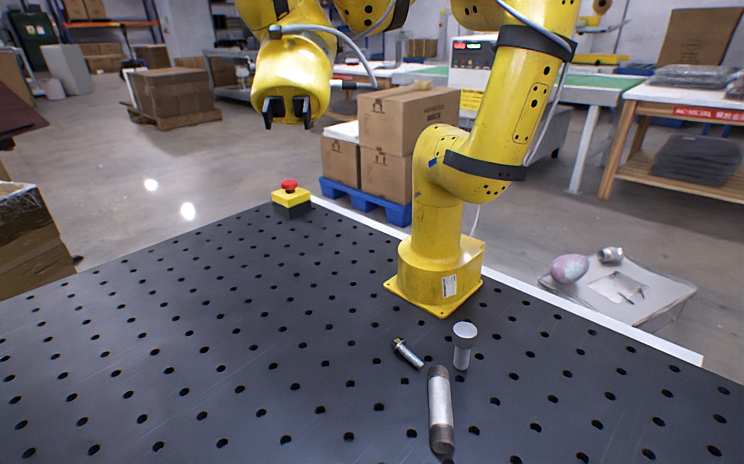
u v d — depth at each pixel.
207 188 2.973
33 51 11.556
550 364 0.512
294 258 0.759
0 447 0.429
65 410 0.469
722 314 1.591
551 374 0.498
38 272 1.145
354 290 0.664
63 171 3.419
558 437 0.423
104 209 2.676
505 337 0.557
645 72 4.043
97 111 5.877
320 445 0.422
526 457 0.405
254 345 0.559
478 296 0.641
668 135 3.932
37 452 0.423
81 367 0.528
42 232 1.144
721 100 2.023
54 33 11.803
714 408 0.449
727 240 2.103
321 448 0.419
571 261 1.492
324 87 0.350
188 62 6.171
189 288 0.681
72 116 5.587
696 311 1.611
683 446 0.411
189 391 0.489
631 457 0.402
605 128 4.237
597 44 4.865
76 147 4.107
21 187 1.123
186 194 2.877
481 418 0.446
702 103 2.054
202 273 0.722
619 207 2.496
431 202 0.551
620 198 2.618
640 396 0.466
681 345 1.448
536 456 0.405
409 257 0.615
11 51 6.265
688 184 2.325
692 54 3.805
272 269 0.727
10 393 0.493
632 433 0.425
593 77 2.888
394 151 2.148
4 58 5.834
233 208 2.636
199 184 3.052
